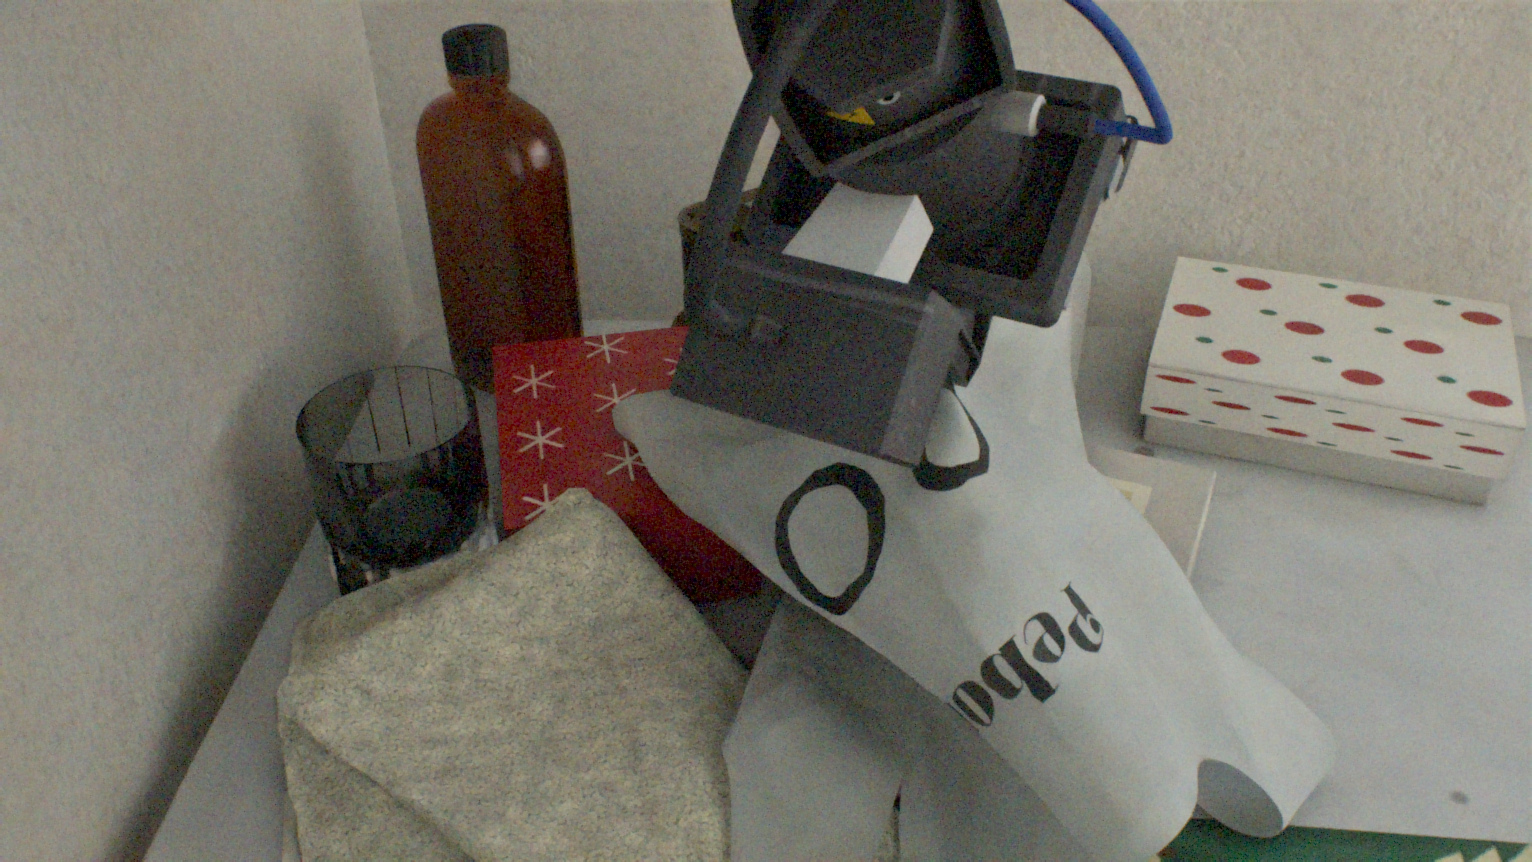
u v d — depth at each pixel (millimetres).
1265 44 787
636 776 505
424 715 538
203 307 613
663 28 805
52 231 493
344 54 785
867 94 308
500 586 559
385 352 866
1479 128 807
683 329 726
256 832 533
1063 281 395
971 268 398
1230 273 784
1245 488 701
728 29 803
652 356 704
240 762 563
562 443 640
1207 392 703
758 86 301
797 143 341
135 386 554
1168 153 828
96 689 528
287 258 707
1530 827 520
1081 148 397
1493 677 586
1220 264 794
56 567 499
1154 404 718
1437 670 590
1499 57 783
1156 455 726
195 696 612
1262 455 715
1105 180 407
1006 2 784
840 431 355
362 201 819
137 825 562
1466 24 774
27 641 482
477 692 548
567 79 827
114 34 533
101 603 531
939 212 391
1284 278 778
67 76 501
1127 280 879
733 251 374
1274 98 805
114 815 543
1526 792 534
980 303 403
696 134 842
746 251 372
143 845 567
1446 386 681
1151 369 708
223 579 638
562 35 812
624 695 541
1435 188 830
